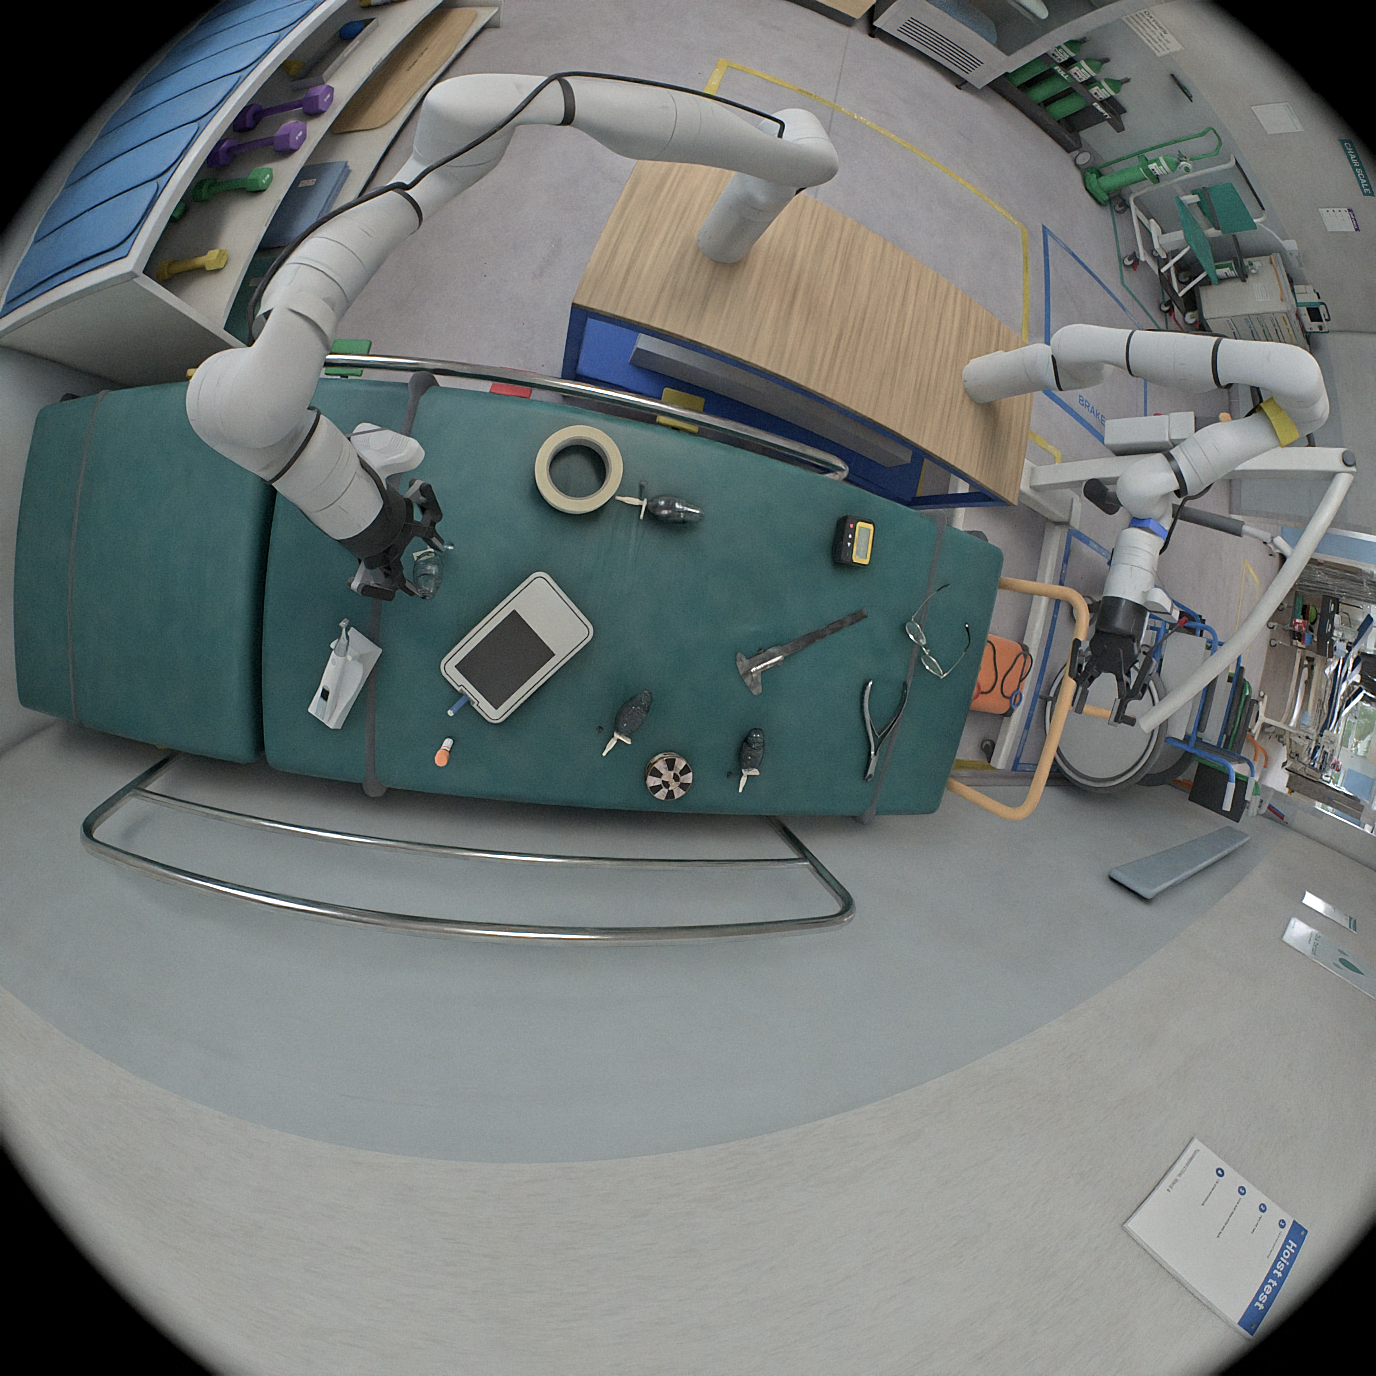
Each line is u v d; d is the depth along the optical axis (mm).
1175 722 1393
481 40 578
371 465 354
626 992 565
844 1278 224
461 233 878
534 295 1002
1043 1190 286
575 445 610
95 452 317
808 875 949
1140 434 964
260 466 261
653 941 543
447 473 565
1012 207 1321
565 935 509
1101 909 915
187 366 550
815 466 1237
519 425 579
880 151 1114
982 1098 435
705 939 566
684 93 279
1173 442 887
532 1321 153
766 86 929
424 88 561
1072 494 1488
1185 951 722
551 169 884
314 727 577
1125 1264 151
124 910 313
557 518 627
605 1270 218
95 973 207
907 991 639
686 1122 392
